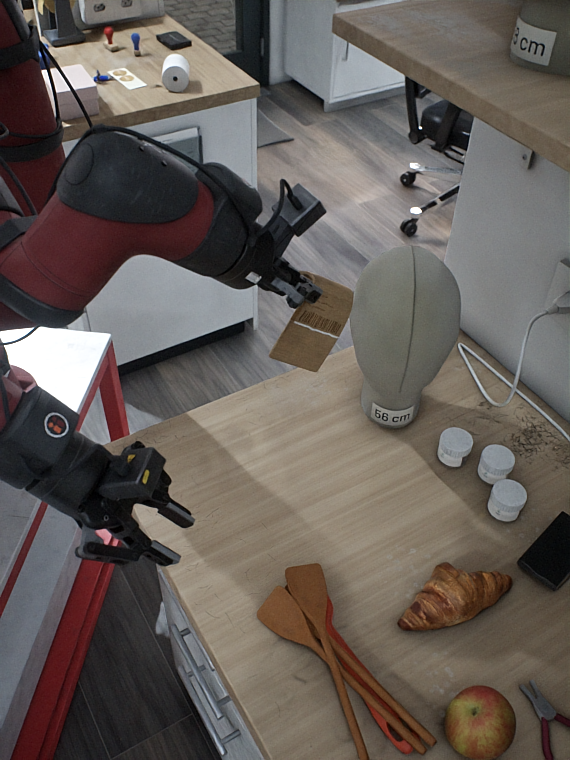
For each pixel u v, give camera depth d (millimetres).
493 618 912
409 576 951
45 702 1492
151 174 636
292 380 1203
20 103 935
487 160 1110
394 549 980
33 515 1239
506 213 1115
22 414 654
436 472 1075
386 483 1058
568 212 1011
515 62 758
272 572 951
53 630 1582
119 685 1741
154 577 1948
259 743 815
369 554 973
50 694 1504
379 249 3054
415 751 798
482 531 1003
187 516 796
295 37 3960
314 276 899
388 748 800
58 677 1530
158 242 678
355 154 3633
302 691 842
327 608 895
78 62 2109
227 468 1070
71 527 1674
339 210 3261
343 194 3359
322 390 1189
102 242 648
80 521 730
